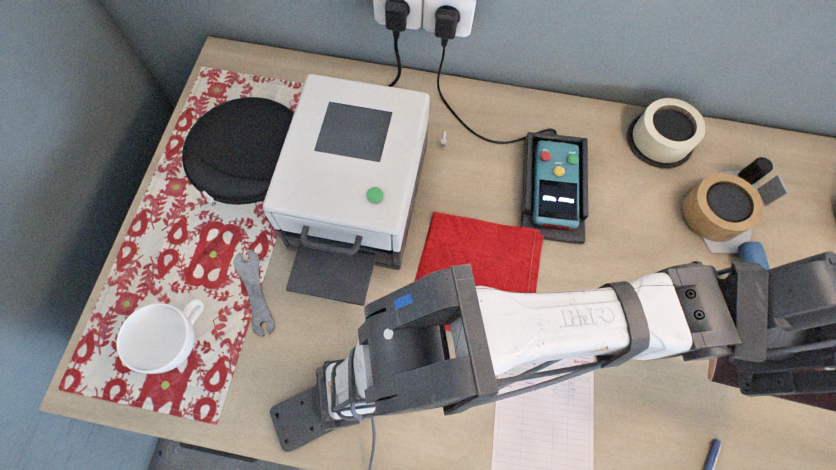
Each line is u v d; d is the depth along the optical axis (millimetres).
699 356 404
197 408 741
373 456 699
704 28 775
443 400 333
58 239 999
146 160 1236
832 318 396
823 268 386
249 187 856
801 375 492
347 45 966
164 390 751
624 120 942
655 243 847
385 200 691
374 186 699
